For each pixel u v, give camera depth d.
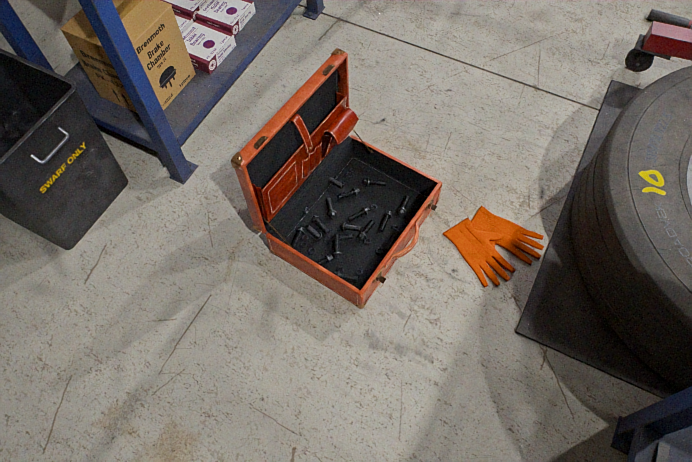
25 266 1.680
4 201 1.491
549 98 1.943
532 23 2.126
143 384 1.498
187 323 1.578
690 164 1.443
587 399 1.448
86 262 1.681
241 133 1.905
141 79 1.432
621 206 1.370
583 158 1.804
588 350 1.500
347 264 1.639
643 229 1.328
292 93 1.987
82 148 1.555
